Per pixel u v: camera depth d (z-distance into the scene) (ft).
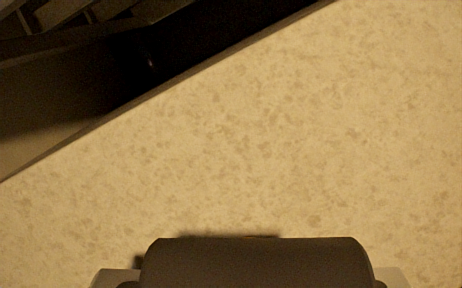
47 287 0.724
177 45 3.625
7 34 2.344
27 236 0.709
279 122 0.626
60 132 2.421
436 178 0.614
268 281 0.259
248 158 0.640
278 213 0.650
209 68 0.626
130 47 3.631
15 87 2.235
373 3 0.581
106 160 0.666
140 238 0.684
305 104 0.617
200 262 0.272
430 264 0.638
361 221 0.638
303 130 0.624
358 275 0.261
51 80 2.546
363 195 0.631
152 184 0.665
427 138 0.605
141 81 3.592
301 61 0.607
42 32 1.897
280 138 0.630
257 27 3.525
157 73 3.682
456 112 0.593
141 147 0.656
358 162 0.623
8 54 1.618
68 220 0.694
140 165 0.661
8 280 0.733
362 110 0.609
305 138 0.626
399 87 0.597
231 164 0.645
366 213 0.635
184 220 0.669
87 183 0.677
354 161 0.623
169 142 0.650
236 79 0.622
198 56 3.622
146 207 0.673
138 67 3.634
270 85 0.618
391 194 0.626
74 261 0.707
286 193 0.643
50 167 0.680
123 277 0.387
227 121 0.634
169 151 0.652
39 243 0.709
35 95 2.358
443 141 0.603
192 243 0.293
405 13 0.578
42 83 2.457
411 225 0.631
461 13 0.568
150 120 0.647
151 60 3.668
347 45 0.595
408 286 0.365
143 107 0.645
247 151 0.639
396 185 0.622
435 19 0.574
